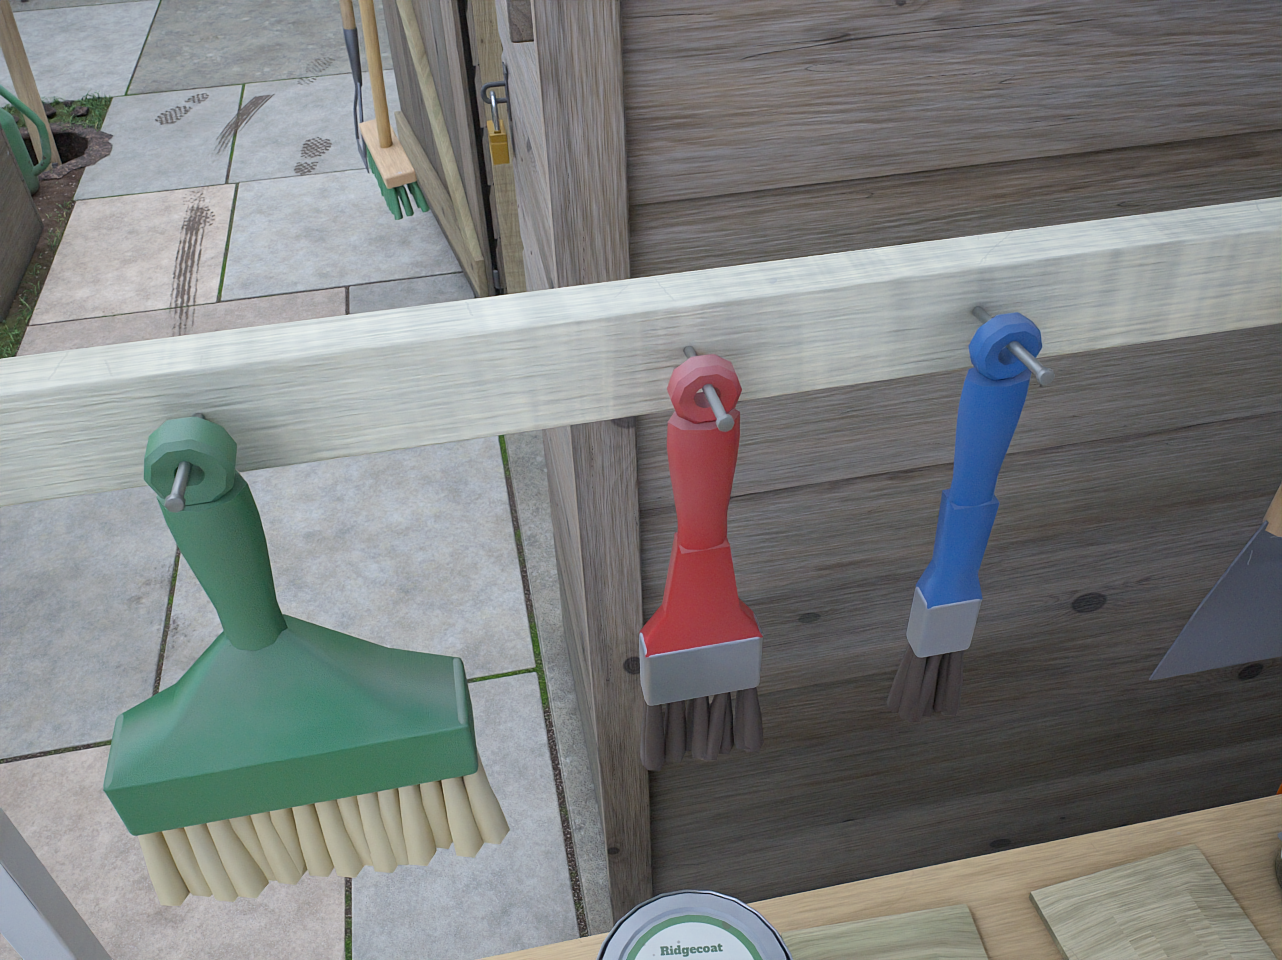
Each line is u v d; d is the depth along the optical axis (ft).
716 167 2.081
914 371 1.401
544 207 3.091
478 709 5.645
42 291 8.777
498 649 5.935
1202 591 3.287
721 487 1.330
